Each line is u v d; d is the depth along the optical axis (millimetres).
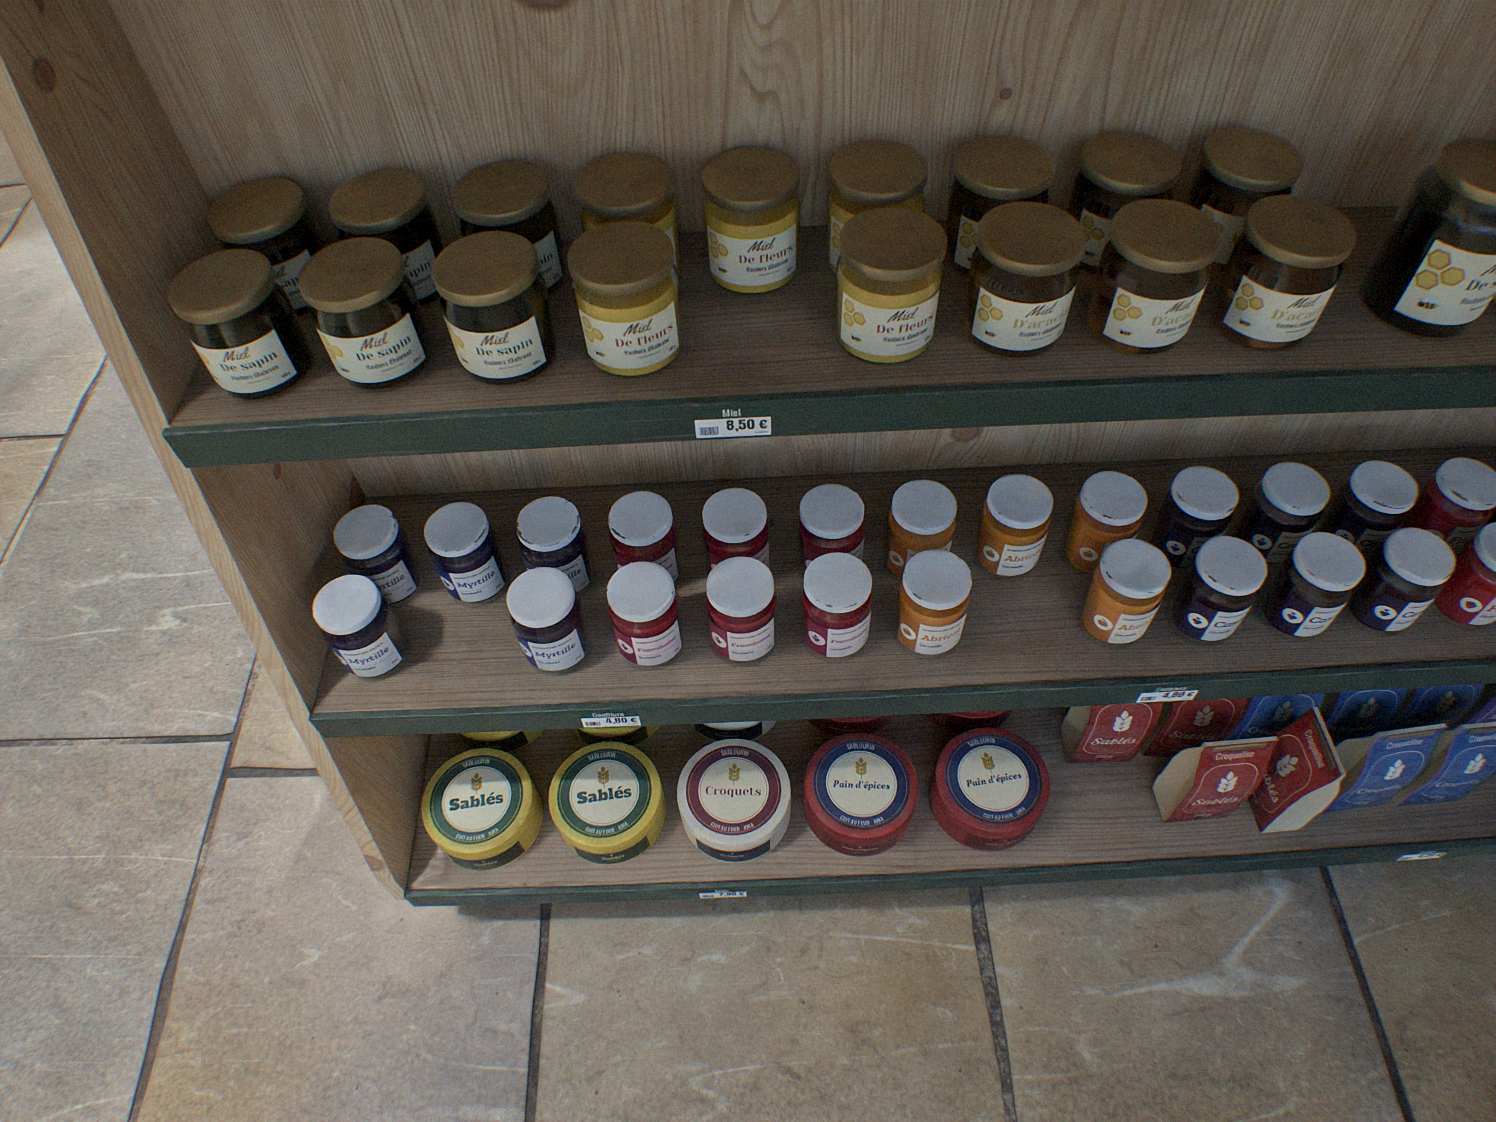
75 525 1964
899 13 763
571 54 784
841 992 1379
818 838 1305
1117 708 1242
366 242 776
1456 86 811
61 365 2266
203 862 1538
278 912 1479
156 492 2007
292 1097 1323
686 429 805
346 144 841
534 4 750
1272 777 1233
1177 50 788
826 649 1028
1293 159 792
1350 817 1286
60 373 2248
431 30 763
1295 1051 1298
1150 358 796
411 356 797
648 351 783
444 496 1219
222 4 738
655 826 1289
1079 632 1062
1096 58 794
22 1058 1361
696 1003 1379
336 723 1043
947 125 842
